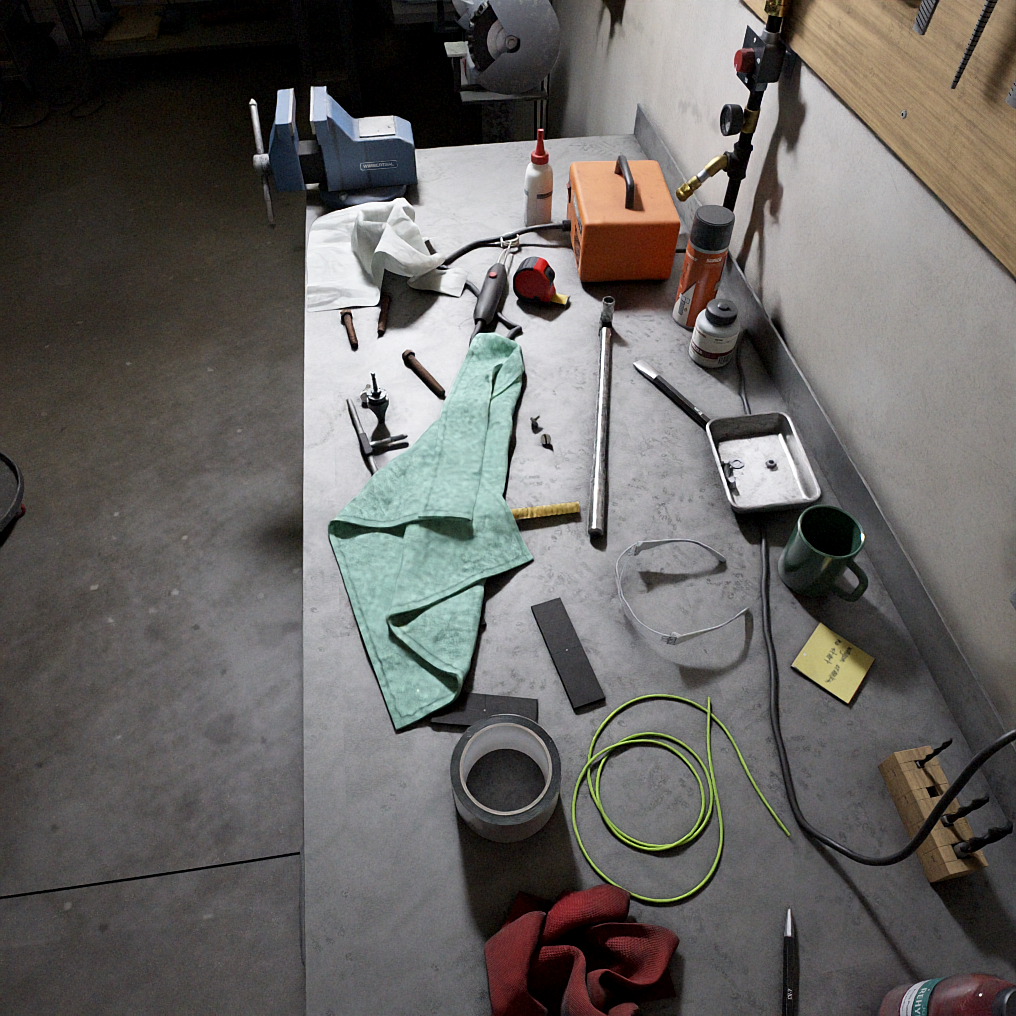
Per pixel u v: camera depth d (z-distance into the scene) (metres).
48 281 2.803
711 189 1.377
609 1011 0.643
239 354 2.547
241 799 1.643
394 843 0.772
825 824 0.786
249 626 1.909
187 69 3.981
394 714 0.854
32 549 2.047
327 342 1.255
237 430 2.329
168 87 3.843
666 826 0.785
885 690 0.880
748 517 1.036
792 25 0.997
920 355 0.864
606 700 0.871
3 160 3.381
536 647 0.912
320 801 0.797
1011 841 0.774
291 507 2.145
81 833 1.592
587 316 1.302
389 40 4.219
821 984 0.695
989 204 0.704
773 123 1.122
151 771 1.678
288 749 1.714
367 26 4.182
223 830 1.602
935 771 0.776
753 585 0.969
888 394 0.935
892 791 0.799
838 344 1.032
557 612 0.936
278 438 2.309
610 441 1.122
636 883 0.750
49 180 3.264
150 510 2.134
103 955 1.450
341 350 1.243
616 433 1.132
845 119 0.942
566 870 0.758
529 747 0.809
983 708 0.806
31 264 2.871
